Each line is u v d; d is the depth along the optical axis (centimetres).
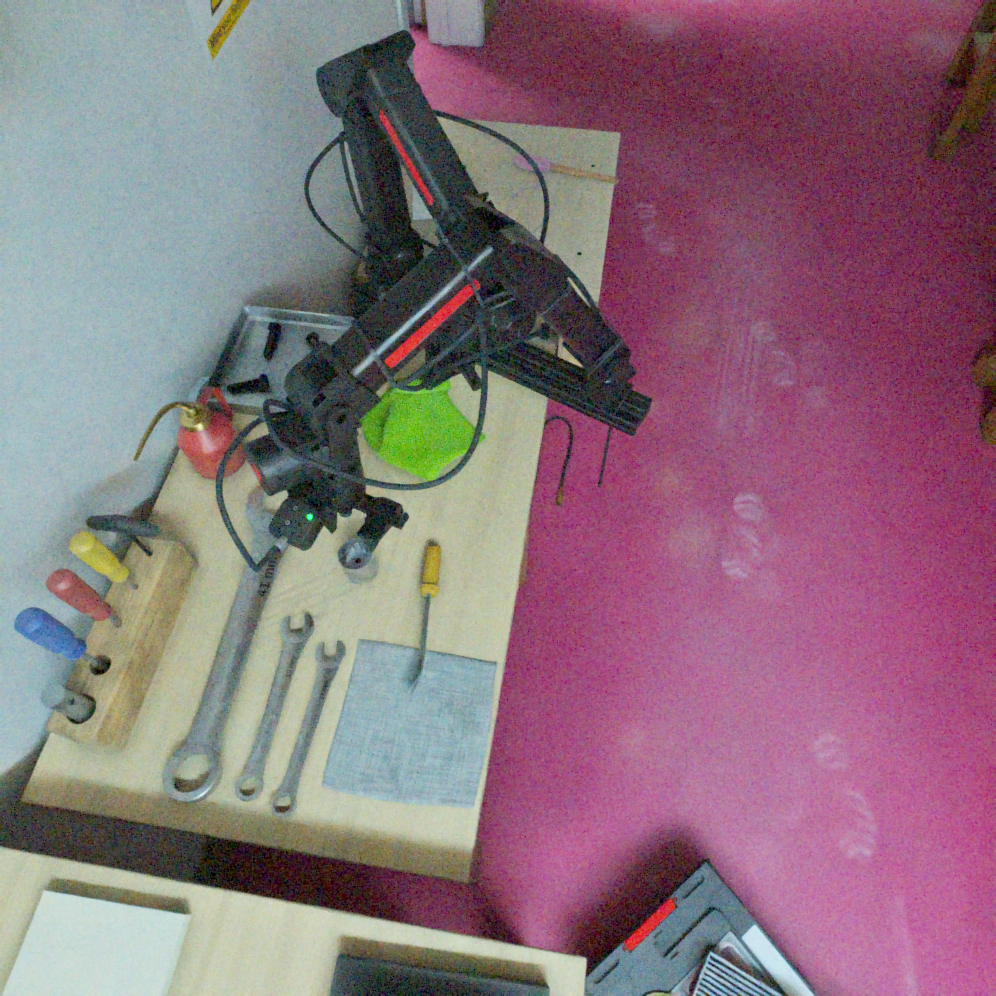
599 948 147.4
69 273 88.4
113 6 89.8
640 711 170.6
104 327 96.0
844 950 146.7
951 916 149.3
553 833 158.0
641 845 156.6
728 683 173.6
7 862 75.0
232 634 96.0
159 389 110.2
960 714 169.3
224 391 117.1
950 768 163.5
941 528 193.2
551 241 187.1
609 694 172.6
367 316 73.7
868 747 165.9
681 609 182.9
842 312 231.4
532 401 115.8
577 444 207.9
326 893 152.9
